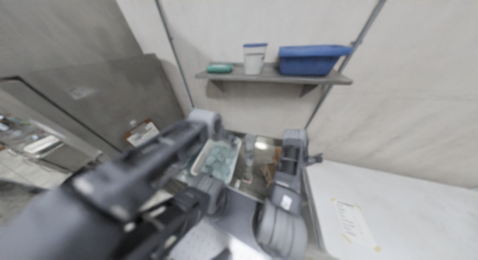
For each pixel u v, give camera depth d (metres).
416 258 0.527
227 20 0.592
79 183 0.103
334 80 0.451
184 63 0.837
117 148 0.686
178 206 0.253
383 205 0.690
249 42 0.628
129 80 0.680
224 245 0.419
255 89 0.807
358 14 0.454
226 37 0.645
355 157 0.950
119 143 0.685
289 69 0.507
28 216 0.087
